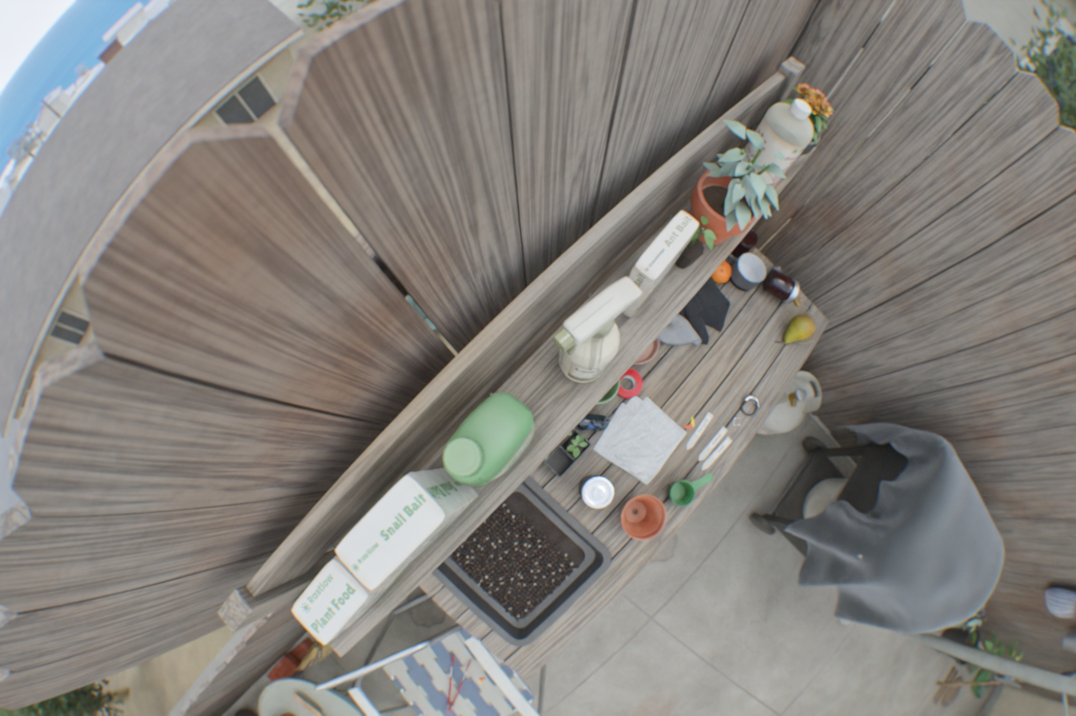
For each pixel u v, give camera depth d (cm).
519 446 42.0
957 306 78.6
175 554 28.8
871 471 119.0
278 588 44.8
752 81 66.8
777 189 67.7
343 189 21.2
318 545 48.0
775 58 65.3
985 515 79.1
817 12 54.9
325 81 14.6
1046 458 64.9
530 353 69.2
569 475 99.4
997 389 77.6
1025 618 92.2
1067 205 31.1
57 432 11.3
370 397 45.4
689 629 166.8
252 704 149.2
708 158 61.8
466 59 20.0
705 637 165.7
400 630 165.8
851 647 160.0
